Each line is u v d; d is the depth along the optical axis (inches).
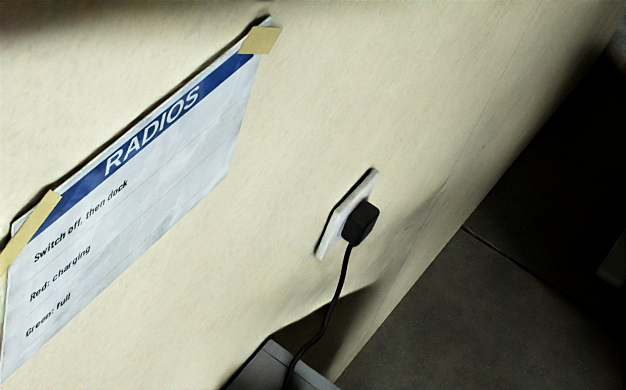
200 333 40.52
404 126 50.35
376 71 39.74
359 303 73.42
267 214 38.55
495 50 59.38
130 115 23.61
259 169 34.37
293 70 31.38
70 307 26.74
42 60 19.14
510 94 75.62
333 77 35.37
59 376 29.87
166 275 32.66
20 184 21.20
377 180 52.59
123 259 27.90
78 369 30.89
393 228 66.39
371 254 65.03
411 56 43.11
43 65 19.27
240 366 50.88
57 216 22.92
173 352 38.79
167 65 23.71
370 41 36.62
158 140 25.14
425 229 80.22
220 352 45.40
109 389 34.71
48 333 26.53
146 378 37.76
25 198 21.73
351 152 44.13
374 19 35.46
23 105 19.51
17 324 24.58
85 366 31.27
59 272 24.83
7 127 19.49
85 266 25.96
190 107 25.61
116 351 32.93
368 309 79.56
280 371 50.96
